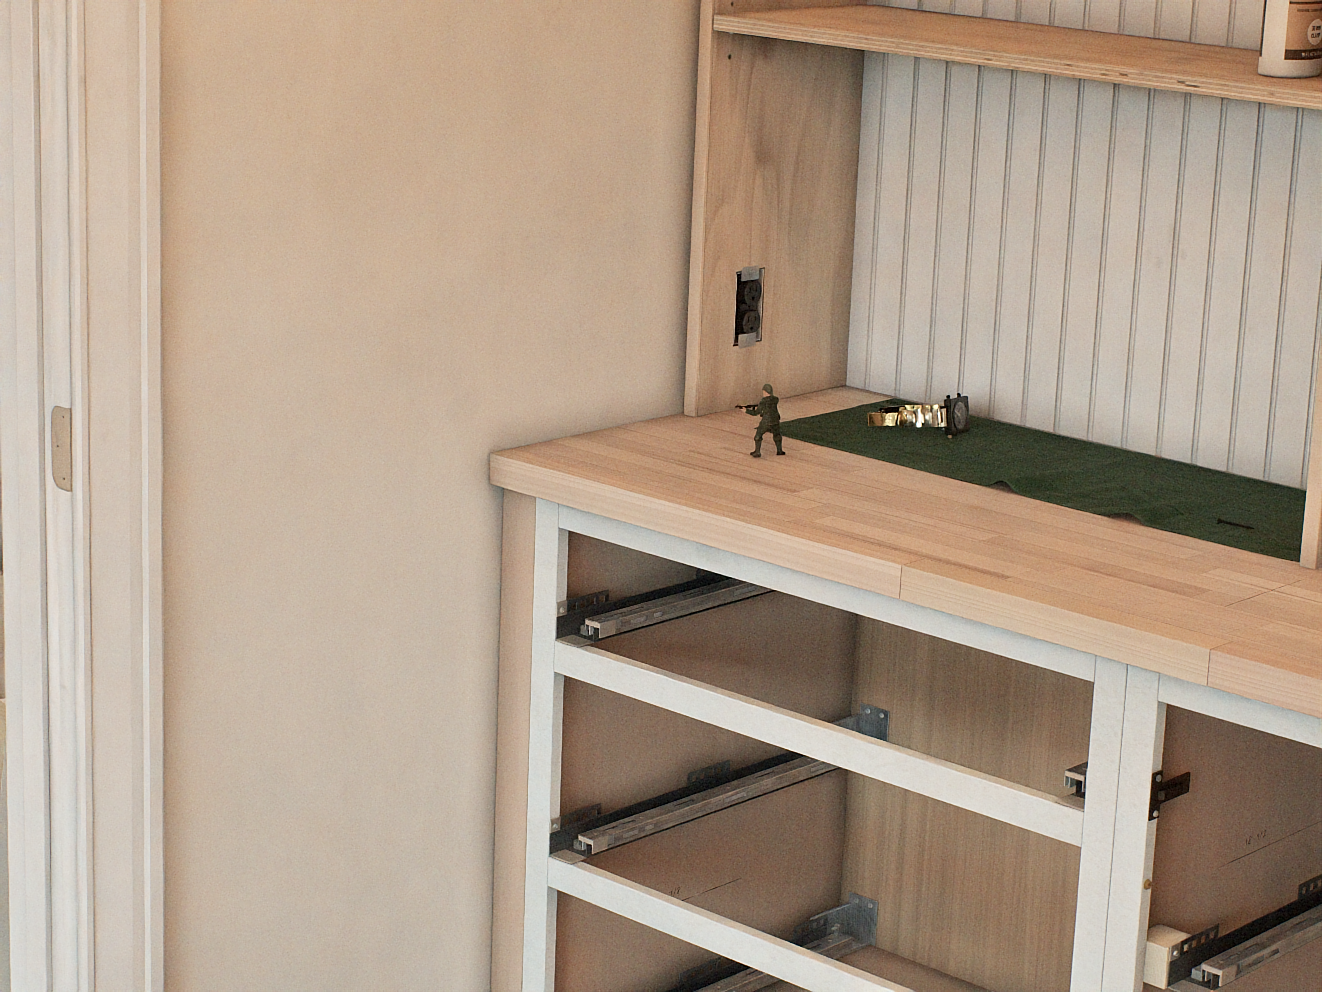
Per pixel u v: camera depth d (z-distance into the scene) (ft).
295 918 11.455
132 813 10.681
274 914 11.369
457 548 11.697
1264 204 11.556
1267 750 10.583
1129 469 11.821
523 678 11.906
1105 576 10.343
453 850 12.027
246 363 10.719
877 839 13.397
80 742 10.471
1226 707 9.665
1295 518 11.185
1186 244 11.824
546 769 11.902
